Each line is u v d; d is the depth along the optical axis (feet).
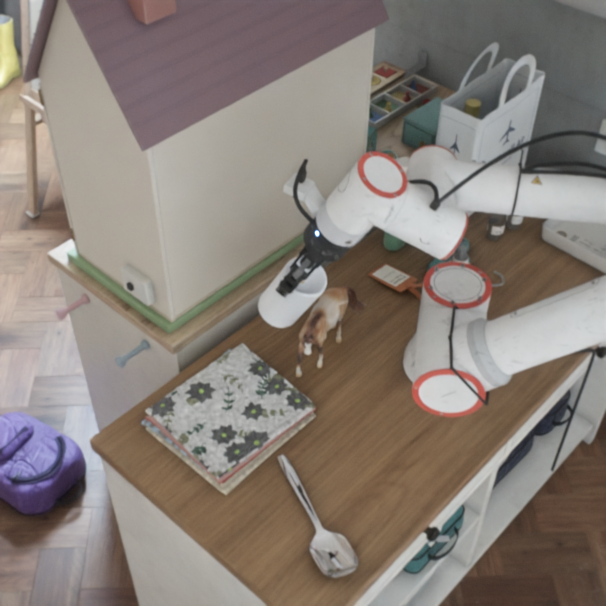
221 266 5.510
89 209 5.360
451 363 4.504
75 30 4.374
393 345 5.564
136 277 5.296
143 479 4.826
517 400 5.251
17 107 11.973
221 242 5.384
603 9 6.153
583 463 7.847
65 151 5.168
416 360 4.743
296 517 4.663
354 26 5.266
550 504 7.538
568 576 7.058
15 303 9.243
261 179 5.372
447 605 6.871
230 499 4.739
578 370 6.124
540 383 5.348
